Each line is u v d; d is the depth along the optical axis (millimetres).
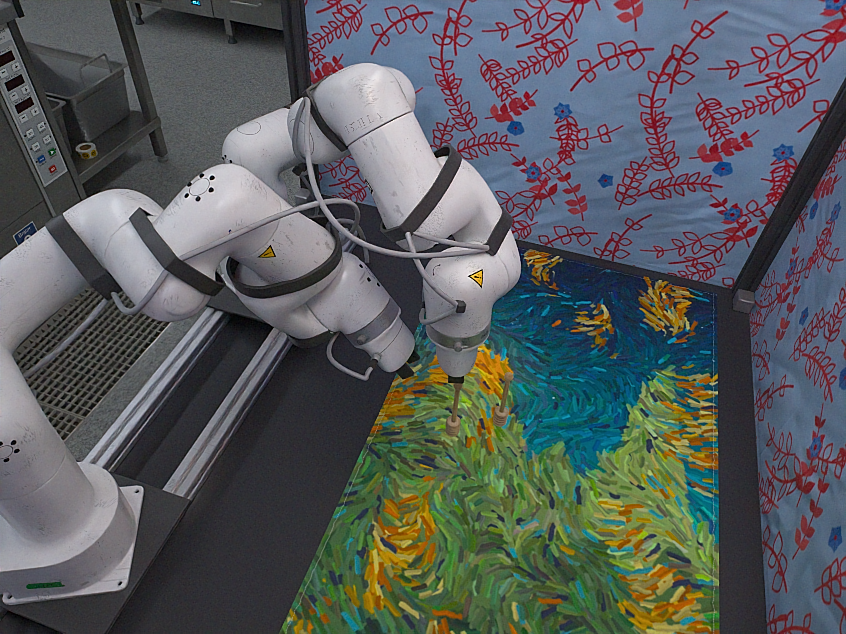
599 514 830
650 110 982
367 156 649
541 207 1163
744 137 965
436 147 1147
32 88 1705
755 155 978
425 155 656
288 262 647
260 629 716
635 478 869
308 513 816
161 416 911
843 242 807
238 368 978
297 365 987
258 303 692
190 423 904
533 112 1044
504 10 950
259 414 920
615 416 941
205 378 962
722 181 1022
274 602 737
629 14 900
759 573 784
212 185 569
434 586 756
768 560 781
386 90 634
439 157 703
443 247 1202
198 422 906
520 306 1097
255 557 773
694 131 982
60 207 1908
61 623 679
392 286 1121
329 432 903
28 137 1730
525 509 830
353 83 627
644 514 832
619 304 1110
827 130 894
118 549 708
